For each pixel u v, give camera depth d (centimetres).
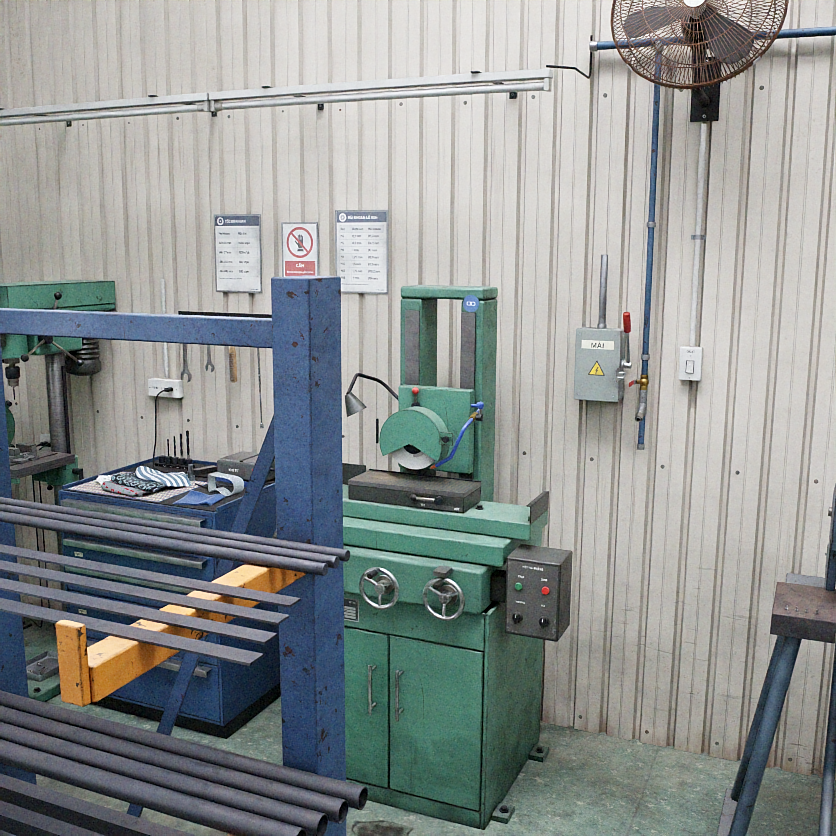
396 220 350.0
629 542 335.1
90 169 402.0
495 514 289.0
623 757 335.1
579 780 320.4
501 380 344.0
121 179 396.4
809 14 284.5
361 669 299.9
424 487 295.0
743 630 323.9
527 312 336.0
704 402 316.6
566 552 280.0
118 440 420.5
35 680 378.8
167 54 378.4
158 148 386.6
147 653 100.4
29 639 431.2
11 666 166.9
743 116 297.3
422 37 335.5
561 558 274.5
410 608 289.3
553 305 333.6
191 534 130.7
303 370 126.2
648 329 315.7
